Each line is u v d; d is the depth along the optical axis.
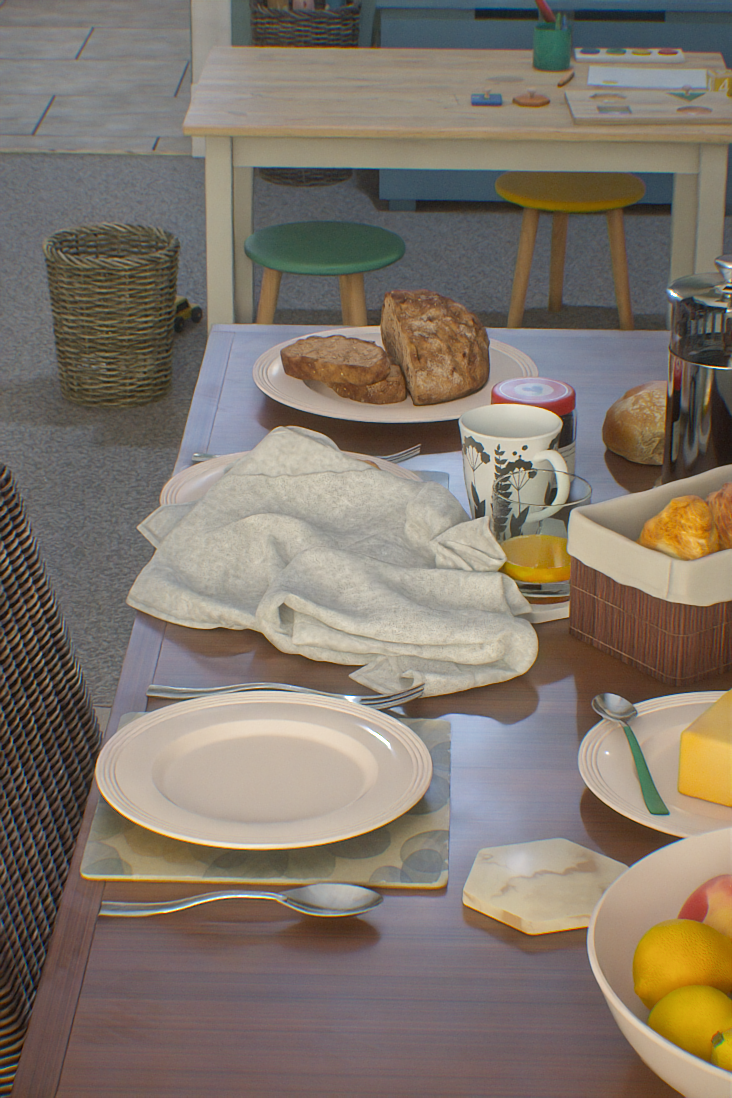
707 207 4.704
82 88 7.112
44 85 7.140
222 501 2.303
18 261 5.697
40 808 2.004
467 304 5.448
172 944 1.732
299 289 5.532
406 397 2.651
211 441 2.559
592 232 5.920
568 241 5.856
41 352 5.161
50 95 7.044
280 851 1.833
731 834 1.735
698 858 1.723
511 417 2.332
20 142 6.600
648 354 2.798
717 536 2.066
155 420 4.825
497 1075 1.599
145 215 6.019
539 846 1.830
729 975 1.605
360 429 2.591
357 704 1.994
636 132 4.623
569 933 1.747
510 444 2.256
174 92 7.076
